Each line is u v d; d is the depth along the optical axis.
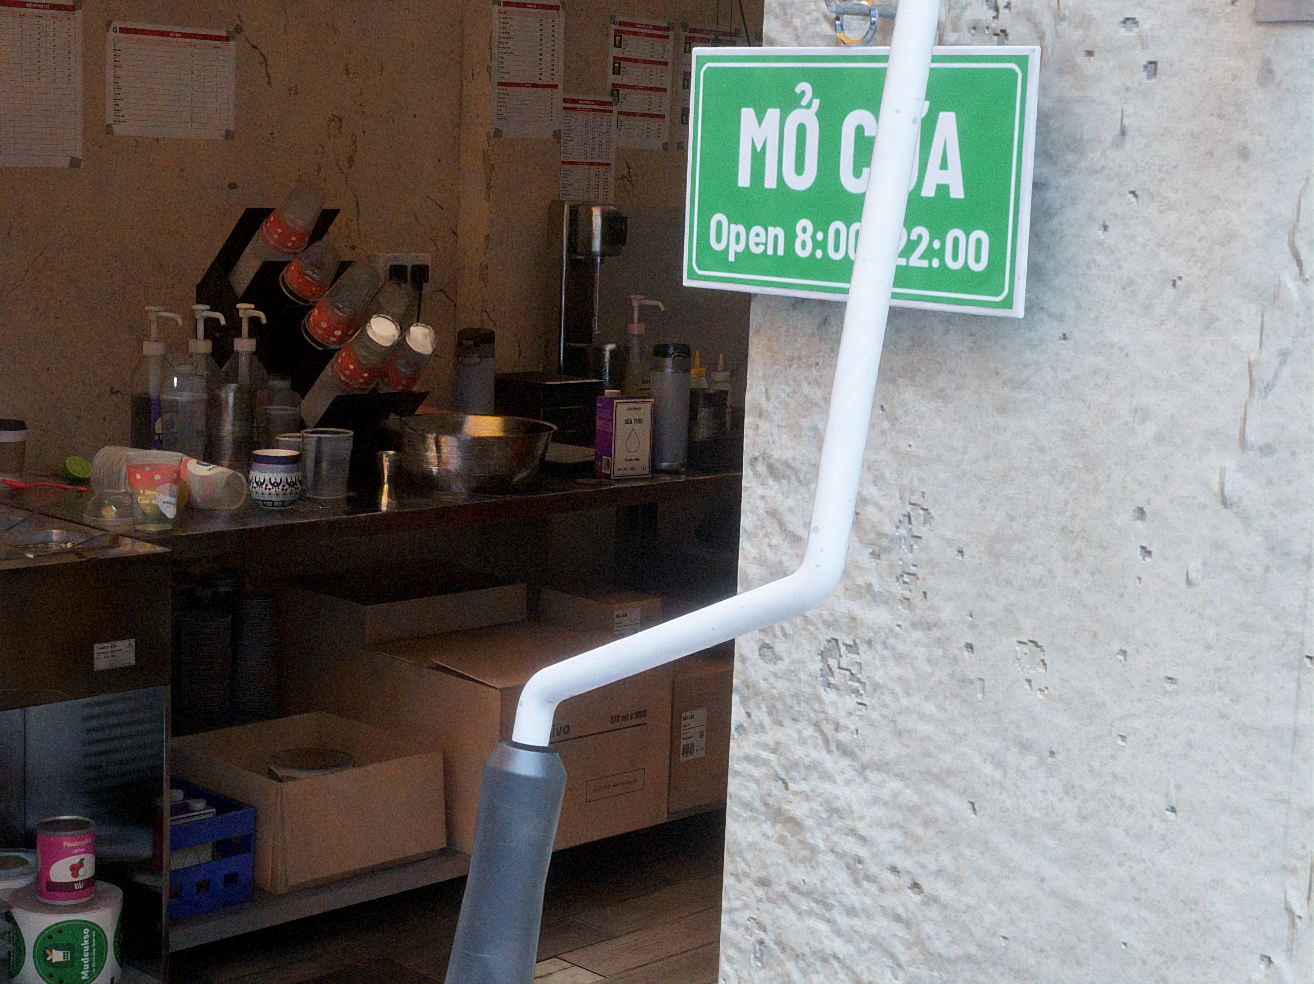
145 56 4.357
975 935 1.085
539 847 0.832
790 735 1.159
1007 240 1.005
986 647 1.066
